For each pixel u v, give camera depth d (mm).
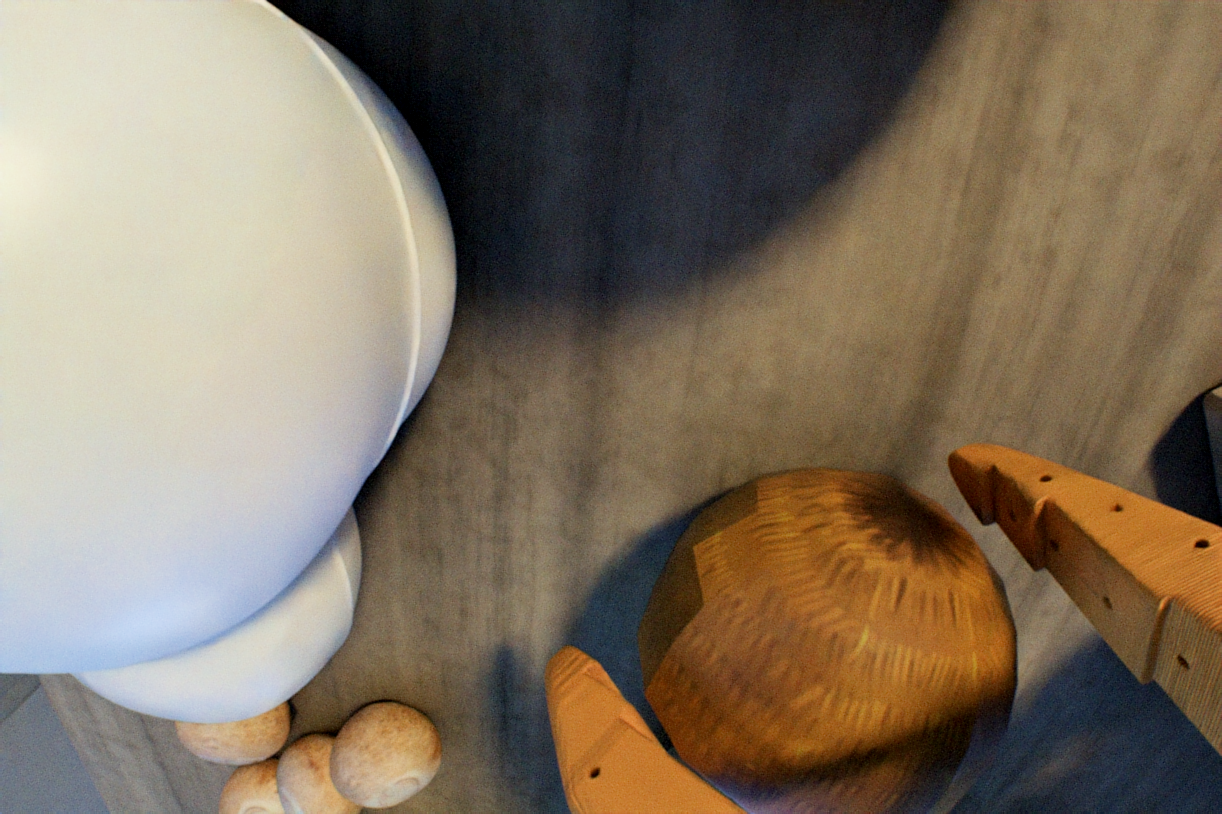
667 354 109
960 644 73
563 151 97
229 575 60
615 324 108
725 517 93
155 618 56
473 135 97
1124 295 96
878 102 89
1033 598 124
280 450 58
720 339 107
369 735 138
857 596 75
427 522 129
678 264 102
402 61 92
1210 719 60
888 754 70
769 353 107
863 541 79
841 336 105
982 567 82
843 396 109
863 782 71
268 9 66
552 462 120
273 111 54
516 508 125
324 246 58
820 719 71
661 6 86
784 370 108
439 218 84
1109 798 152
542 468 121
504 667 145
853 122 91
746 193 97
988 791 153
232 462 54
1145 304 97
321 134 60
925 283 100
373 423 73
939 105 88
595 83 92
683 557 93
